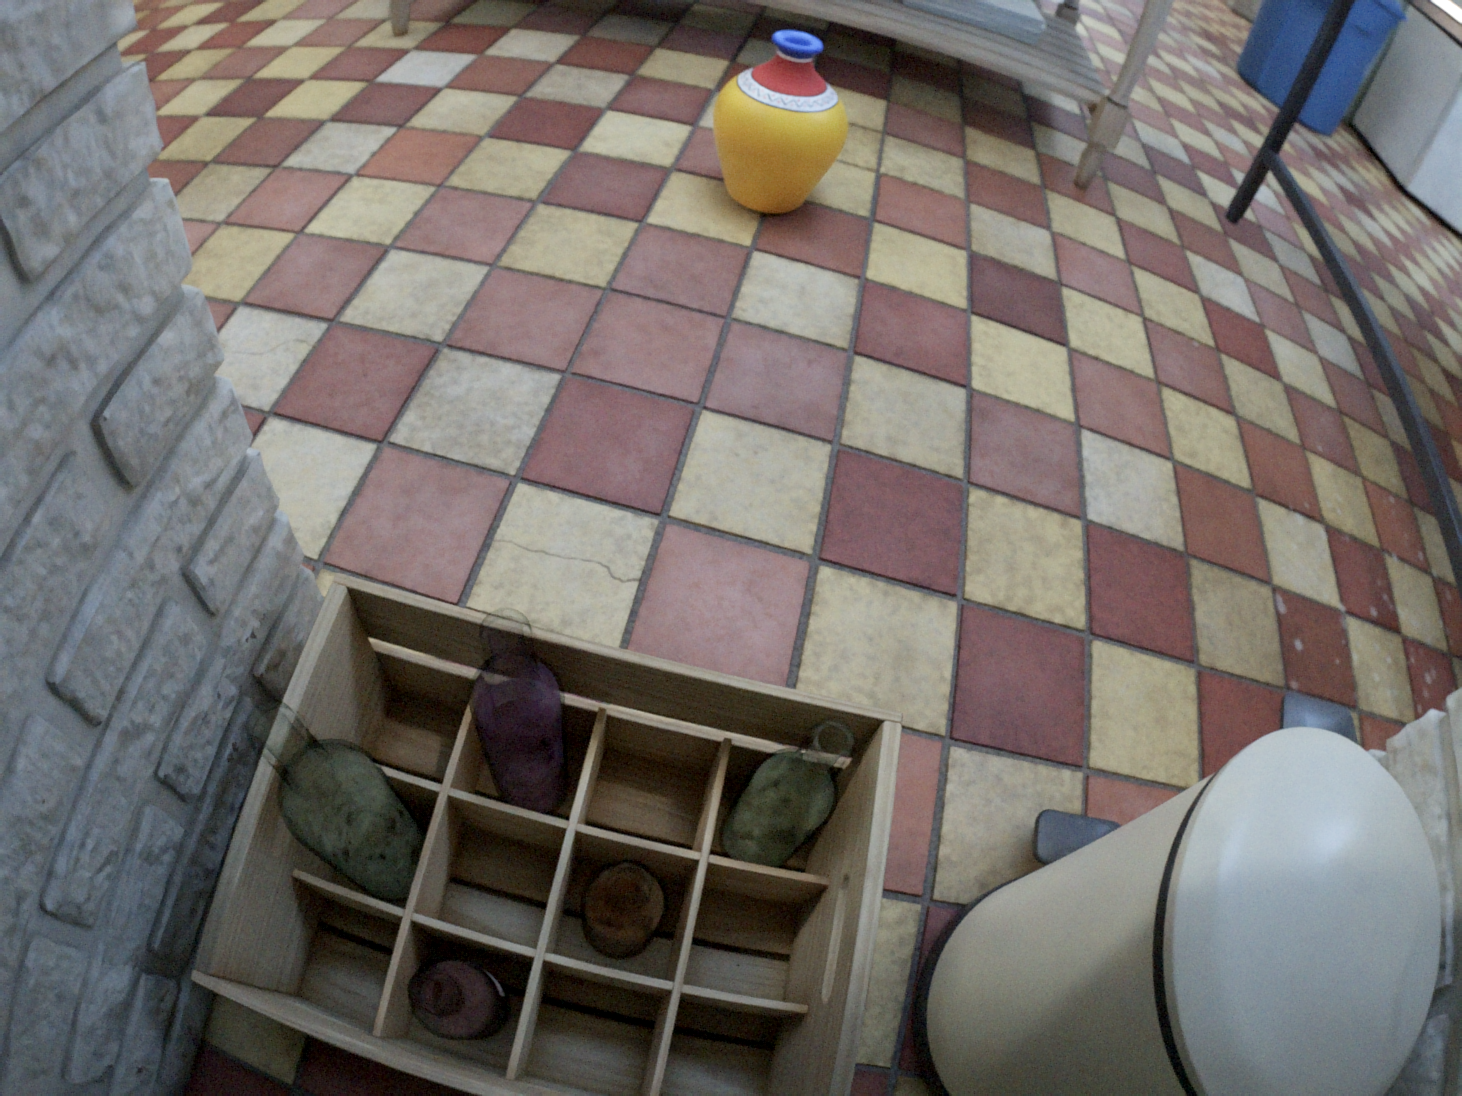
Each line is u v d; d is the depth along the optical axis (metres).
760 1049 0.574
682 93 1.340
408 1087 0.523
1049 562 0.883
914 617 0.820
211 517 0.457
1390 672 0.878
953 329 1.072
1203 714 0.804
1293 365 1.219
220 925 0.405
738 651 0.775
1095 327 1.137
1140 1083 0.325
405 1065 0.385
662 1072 0.477
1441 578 1.007
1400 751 0.446
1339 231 1.686
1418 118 2.013
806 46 0.949
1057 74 1.317
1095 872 0.442
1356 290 1.027
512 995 0.572
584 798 0.586
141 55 1.369
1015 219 1.267
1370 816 0.331
